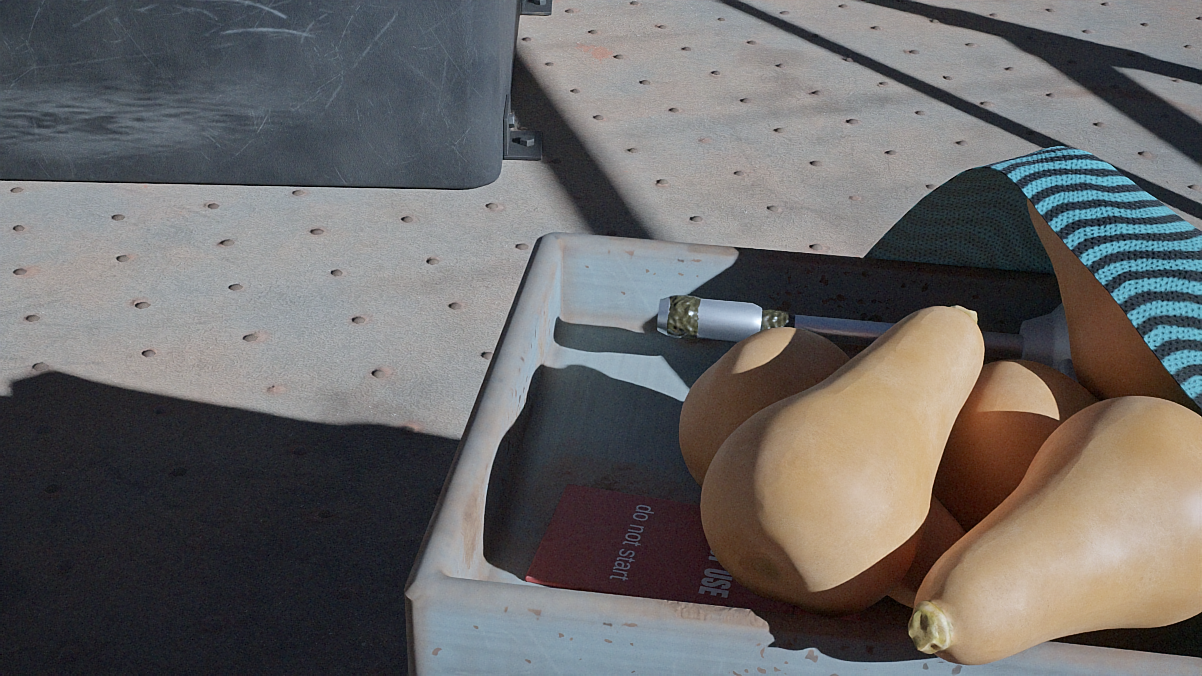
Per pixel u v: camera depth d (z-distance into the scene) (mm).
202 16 1315
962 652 420
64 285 1238
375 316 1208
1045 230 570
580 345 655
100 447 1050
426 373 1140
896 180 1445
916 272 642
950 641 417
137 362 1143
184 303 1218
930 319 498
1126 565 432
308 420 1084
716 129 1536
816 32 1780
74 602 916
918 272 642
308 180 1392
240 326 1190
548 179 1428
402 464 1042
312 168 1386
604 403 617
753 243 1329
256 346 1166
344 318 1205
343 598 925
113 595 923
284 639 894
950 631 417
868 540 440
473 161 1385
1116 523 432
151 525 980
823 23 1807
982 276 639
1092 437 452
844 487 438
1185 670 441
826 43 1750
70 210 1350
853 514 438
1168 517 435
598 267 658
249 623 905
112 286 1239
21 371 1129
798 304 654
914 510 450
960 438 512
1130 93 1644
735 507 451
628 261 655
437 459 1048
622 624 456
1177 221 538
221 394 1109
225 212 1354
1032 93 1637
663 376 635
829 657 452
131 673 867
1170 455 441
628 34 1760
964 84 1654
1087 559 428
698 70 1670
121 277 1251
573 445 592
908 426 462
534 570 525
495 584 465
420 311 1217
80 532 972
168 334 1178
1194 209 1407
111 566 945
